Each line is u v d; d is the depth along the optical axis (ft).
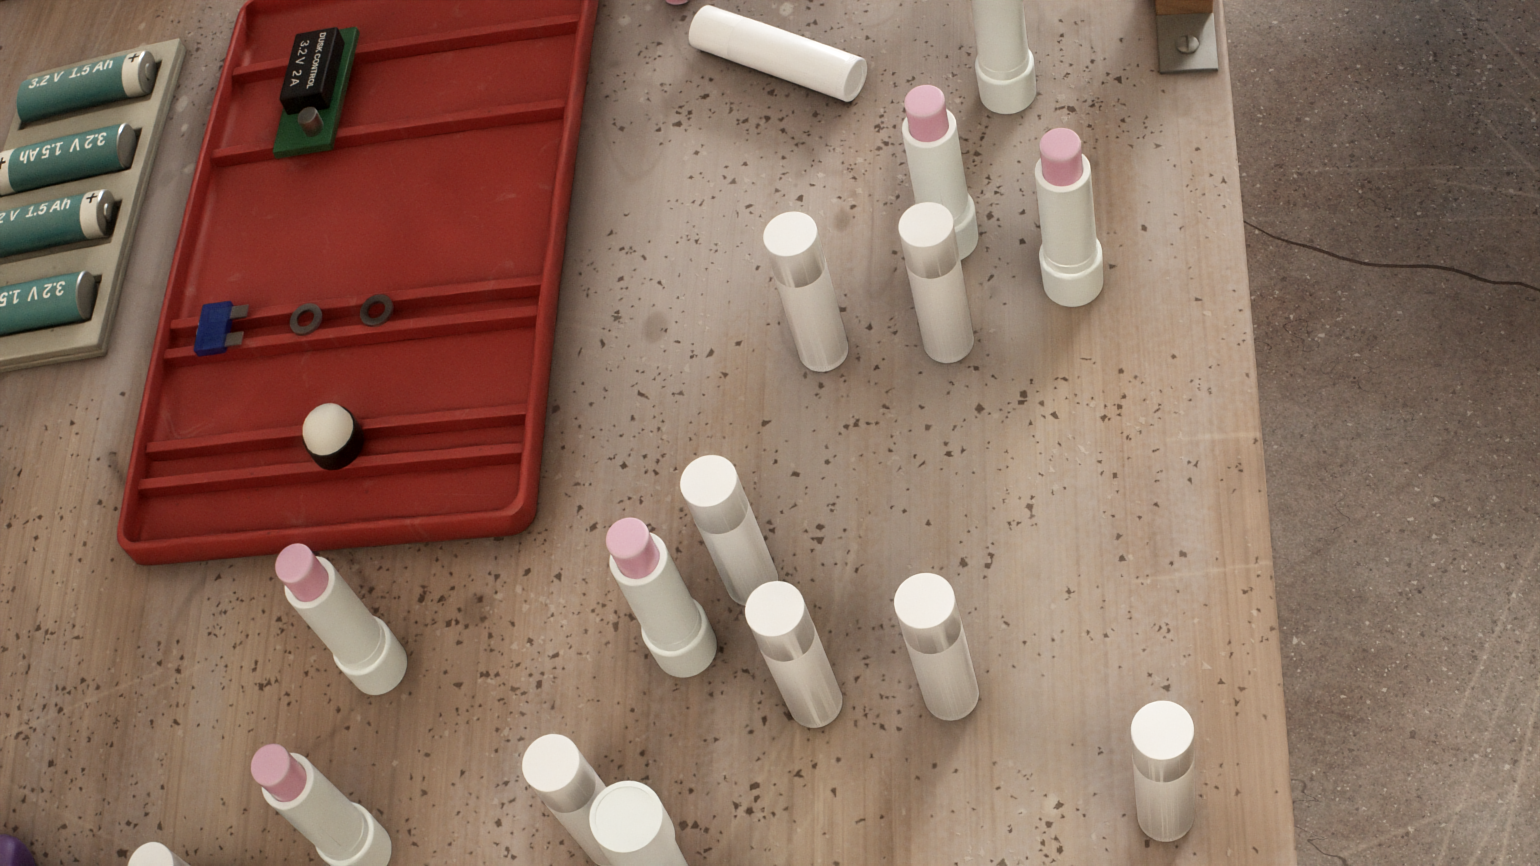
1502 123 5.817
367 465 2.070
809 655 1.851
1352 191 5.721
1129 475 2.088
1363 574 5.246
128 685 2.012
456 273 2.192
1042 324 2.161
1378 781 5.026
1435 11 5.989
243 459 2.104
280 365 2.151
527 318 2.143
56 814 1.954
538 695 2.001
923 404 2.125
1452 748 5.058
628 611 2.036
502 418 2.094
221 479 2.068
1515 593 5.220
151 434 2.105
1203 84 2.288
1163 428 2.109
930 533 2.065
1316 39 5.948
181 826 1.948
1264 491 2.080
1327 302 5.573
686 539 2.067
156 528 2.073
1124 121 2.268
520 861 1.932
